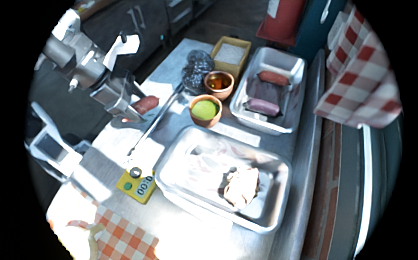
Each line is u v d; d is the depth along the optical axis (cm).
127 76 36.0
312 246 23.4
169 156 35.0
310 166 30.3
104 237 32.0
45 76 194.0
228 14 264.9
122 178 36.9
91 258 25.6
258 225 28.8
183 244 32.1
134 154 40.2
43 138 61.6
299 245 23.7
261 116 48.1
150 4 149.7
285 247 25.7
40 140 60.7
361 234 16.1
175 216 34.9
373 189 18.7
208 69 45.3
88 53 25.7
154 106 42.8
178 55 62.8
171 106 48.9
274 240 31.6
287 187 31.8
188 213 35.2
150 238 32.3
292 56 53.2
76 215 33.8
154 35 173.9
